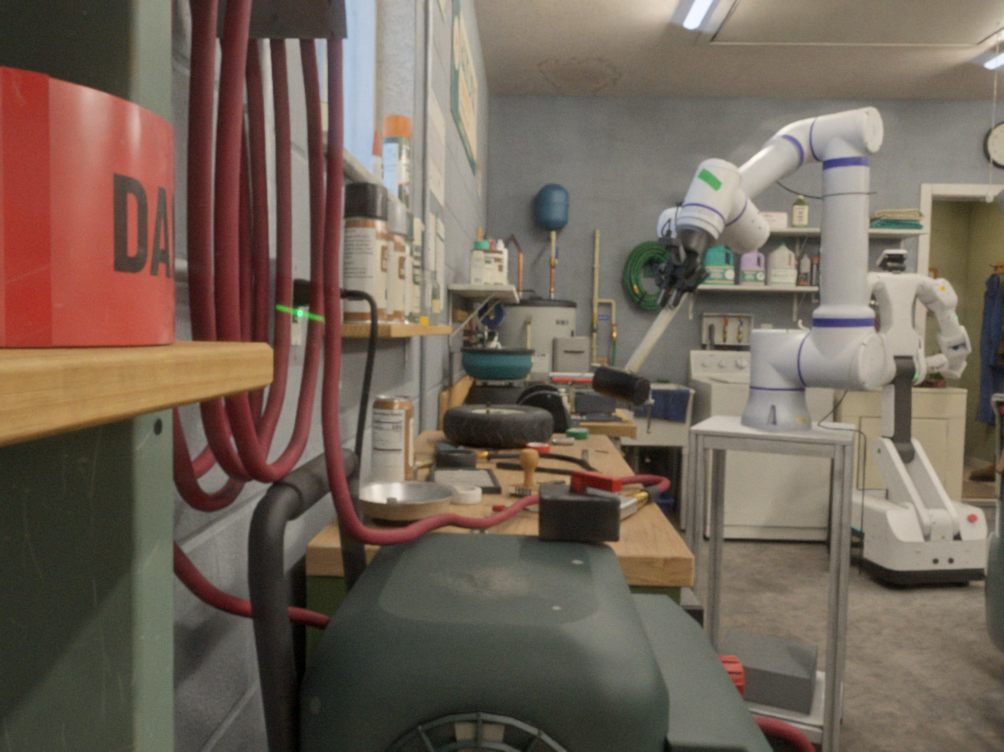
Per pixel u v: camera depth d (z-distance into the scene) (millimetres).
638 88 5001
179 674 674
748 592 3680
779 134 2166
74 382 190
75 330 228
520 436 1734
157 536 366
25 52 338
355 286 1118
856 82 4798
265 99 808
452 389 2844
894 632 3219
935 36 4006
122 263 241
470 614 574
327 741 518
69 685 352
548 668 518
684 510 4740
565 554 732
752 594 3653
